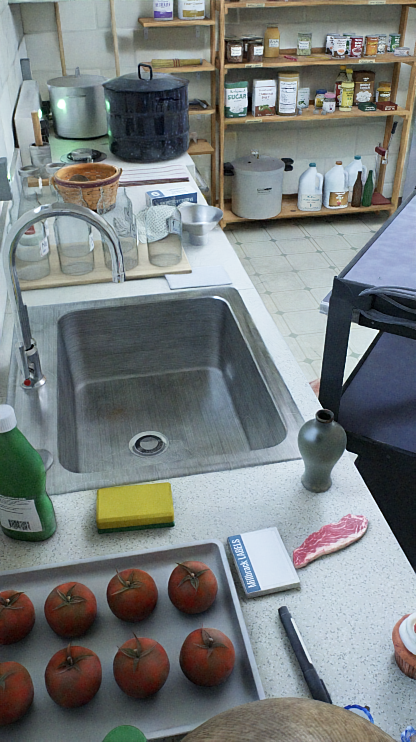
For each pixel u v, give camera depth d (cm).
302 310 332.2
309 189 400.0
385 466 207.5
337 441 94.1
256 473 104.3
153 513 93.4
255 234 415.8
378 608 83.1
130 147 243.6
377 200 420.5
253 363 132.3
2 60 221.4
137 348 158.3
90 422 147.1
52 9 340.7
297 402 119.7
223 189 417.0
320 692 72.2
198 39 363.0
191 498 99.9
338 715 50.9
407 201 165.4
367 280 129.0
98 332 154.0
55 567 86.4
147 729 70.4
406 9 369.0
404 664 73.8
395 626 75.7
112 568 88.0
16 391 123.3
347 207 413.6
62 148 267.5
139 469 105.0
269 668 76.5
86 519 96.5
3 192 164.8
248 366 136.5
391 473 204.7
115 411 150.4
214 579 82.0
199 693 73.7
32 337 128.0
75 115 268.6
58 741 69.3
